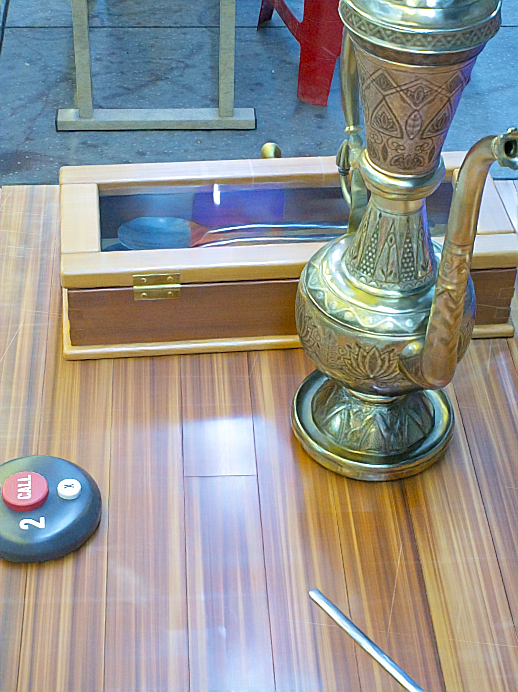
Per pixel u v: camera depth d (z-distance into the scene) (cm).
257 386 82.2
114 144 238.1
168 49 264.6
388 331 68.8
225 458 77.5
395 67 60.7
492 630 68.9
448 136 243.6
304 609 69.5
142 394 81.4
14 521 71.1
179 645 67.6
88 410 80.2
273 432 79.3
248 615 69.1
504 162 55.4
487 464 77.8
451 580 71.3
